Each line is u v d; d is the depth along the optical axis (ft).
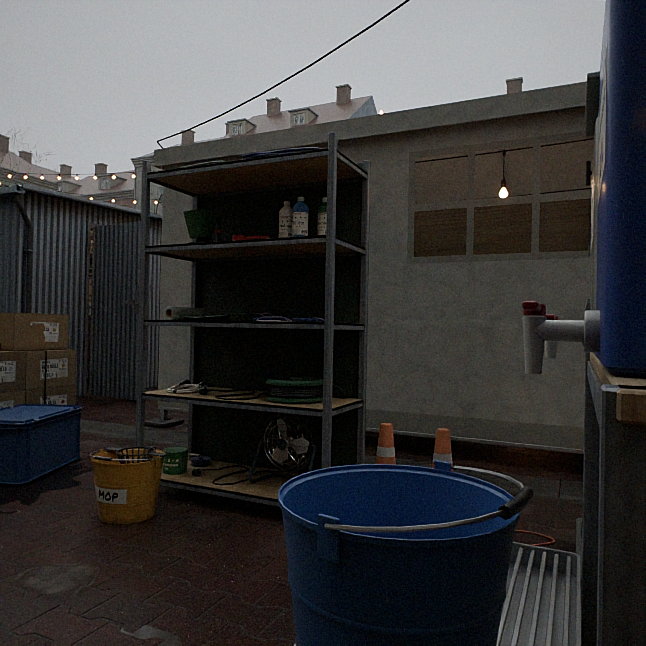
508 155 18.852
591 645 3.467
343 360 8.623
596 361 2.275
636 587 1.072
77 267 19.701
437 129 11.595
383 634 1.668
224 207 9.657
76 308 19.690
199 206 9.853
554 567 3.293
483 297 11.149
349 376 8.574
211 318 8.115
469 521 1.627
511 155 18.819
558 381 10.523
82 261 19.914
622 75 1.380
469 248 11.284
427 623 1.662
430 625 1.664
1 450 9.030
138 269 18.909
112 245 19.657
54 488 8.910
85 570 5.947
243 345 9.433
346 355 8.602
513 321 10.905
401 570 1.640
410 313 11.798
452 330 11.380
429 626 1.664
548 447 10.536
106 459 7.206
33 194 18.110
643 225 1.349
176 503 8.259
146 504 7.505
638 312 1.350
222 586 5.657
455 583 1.667
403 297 11.873
